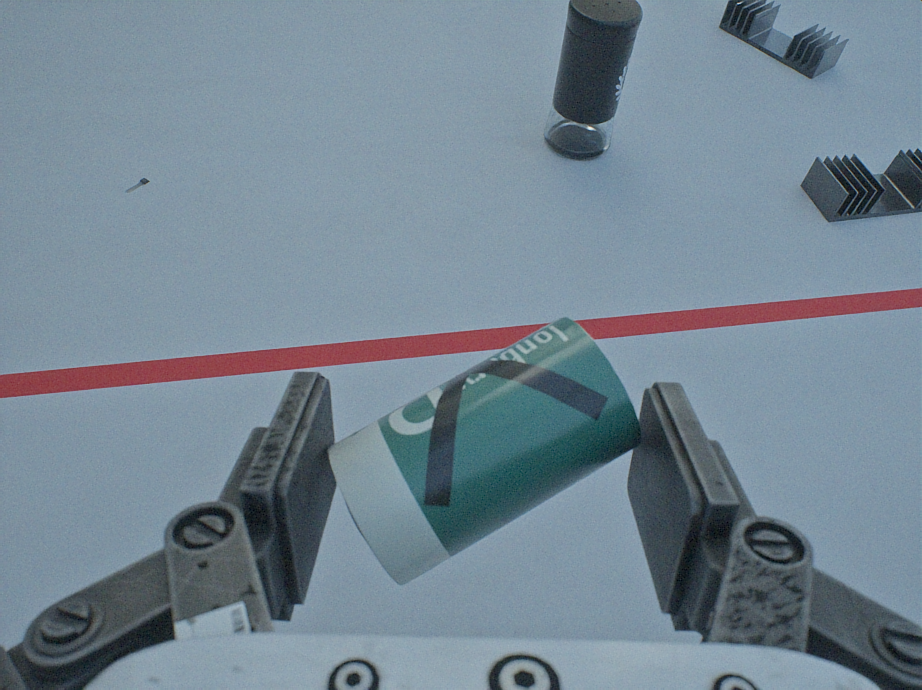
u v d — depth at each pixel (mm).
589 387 132
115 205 409
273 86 496
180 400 329
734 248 422
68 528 287
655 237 423
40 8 545
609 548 298
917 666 90
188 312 363
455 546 133
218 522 104
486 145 468
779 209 448
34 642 89
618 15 391
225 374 340
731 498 109
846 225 443
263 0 573
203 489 302
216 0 568
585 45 400
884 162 489
